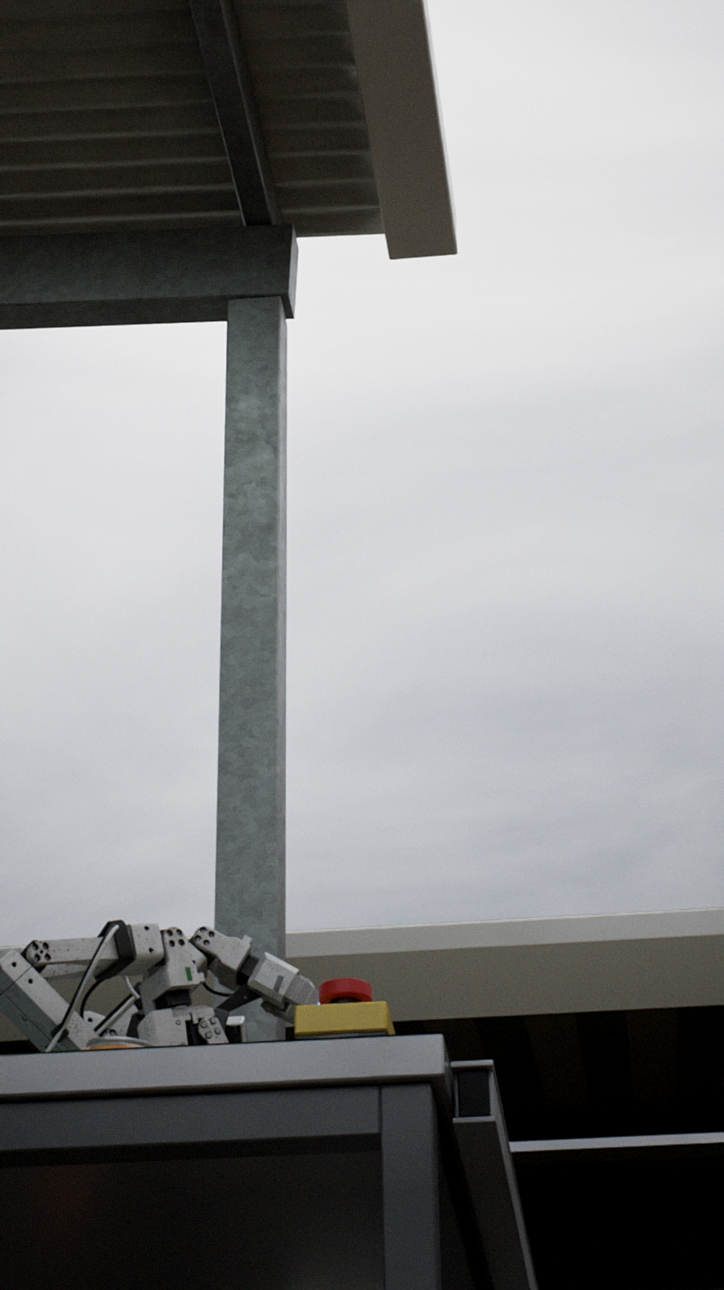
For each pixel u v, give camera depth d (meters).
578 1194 6.914
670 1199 6.875
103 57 4.156
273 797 3.672
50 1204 1.968
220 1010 2.457
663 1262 7.542
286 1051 1.761
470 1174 1.859
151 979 2.310
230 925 3.564
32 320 4.310
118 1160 1.771
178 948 2.303
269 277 4.240
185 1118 1.753
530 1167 6.945
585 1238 7.344
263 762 3.707
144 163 4.368
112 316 4.290
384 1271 1.676
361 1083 1.751
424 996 4.938
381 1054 1.752
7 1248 2.062
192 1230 2.024
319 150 4.307
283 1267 2.108
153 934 2.297
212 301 4.242
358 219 4.473
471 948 4.983
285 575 3.972
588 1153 6.926
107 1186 1.932
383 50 3.954
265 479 3.995
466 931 5.009
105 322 4.305
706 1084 6.695
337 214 4.472
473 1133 1.785
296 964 5.010
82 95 4.228
